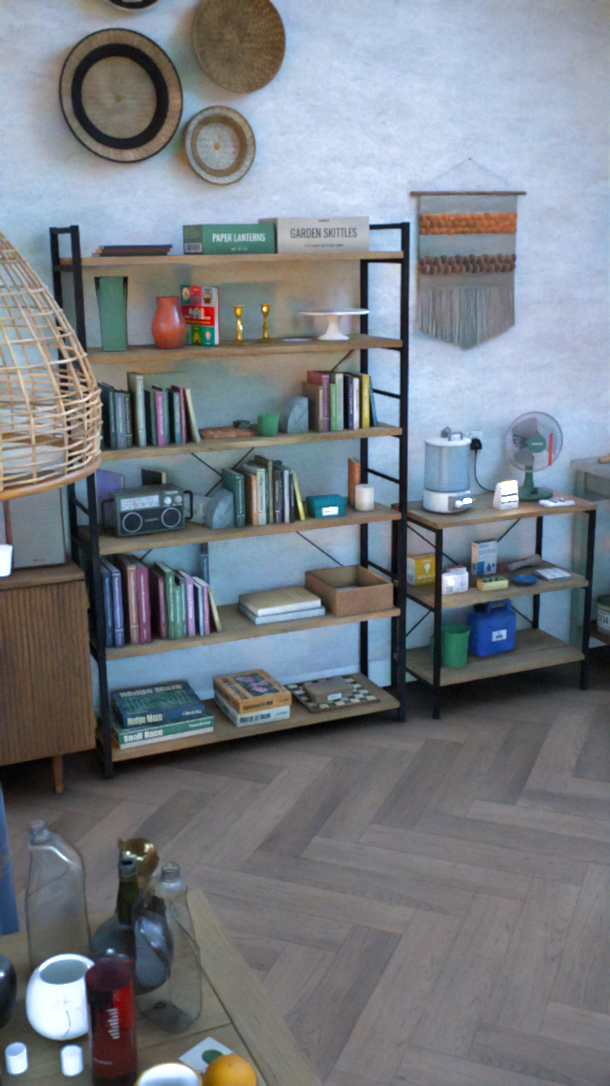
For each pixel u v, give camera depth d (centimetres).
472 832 366.3
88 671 382.3
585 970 296.7
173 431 395.4
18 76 375.9
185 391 389.4
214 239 382.6
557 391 488.2
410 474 469.2
